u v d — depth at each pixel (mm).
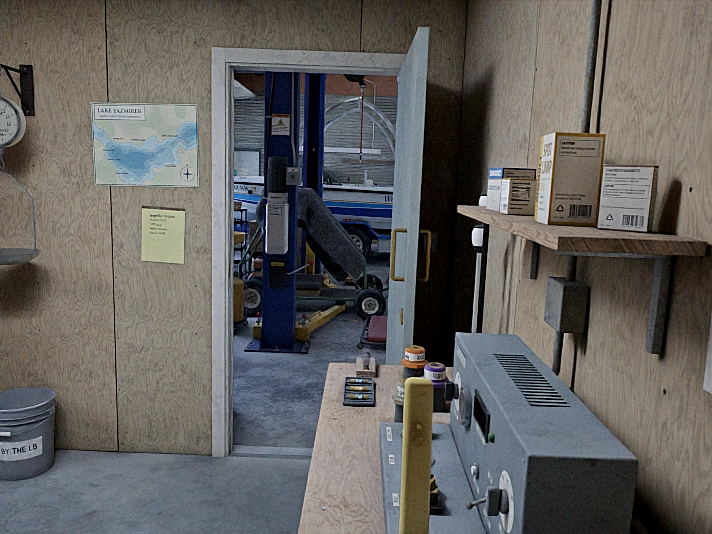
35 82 2791
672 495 829
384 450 1189
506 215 1175
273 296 4889
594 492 729
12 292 2952
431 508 967
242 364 4559
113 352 2996
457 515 968
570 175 935
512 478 789
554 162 934
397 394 1396
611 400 1037
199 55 2764
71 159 2846
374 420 1453
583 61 1233
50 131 2826
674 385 834
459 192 2750
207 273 2927
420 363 1655
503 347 1187
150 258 2914
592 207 940
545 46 1501
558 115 1380
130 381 3020
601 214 893
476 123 2394
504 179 1222
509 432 813
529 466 725
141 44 2759
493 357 1117
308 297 6267
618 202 875
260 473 2918
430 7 2721
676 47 863
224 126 2801
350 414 1484
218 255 2899
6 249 2790
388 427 1298
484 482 955
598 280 1113
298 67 2766
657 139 909
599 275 1109
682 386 814
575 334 1220
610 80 1093
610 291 1058
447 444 1226
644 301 931
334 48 2753
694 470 778
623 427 987
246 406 3745
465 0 2714
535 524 737
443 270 2913
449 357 2862
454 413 1265
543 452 731
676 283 839
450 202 2860
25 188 2870
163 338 2982
